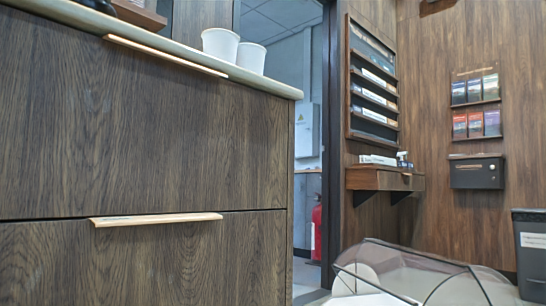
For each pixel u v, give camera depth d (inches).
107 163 17.59
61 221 15.87
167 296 19.74
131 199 18.44
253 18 147.06
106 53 17.85
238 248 24.08
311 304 74.91
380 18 114.07
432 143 111.77
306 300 77.14
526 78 95.26
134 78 18.94
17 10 15.03
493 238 97.42
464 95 104.65
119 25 17.62
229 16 62.22
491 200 98.59
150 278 19.01
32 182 15.10
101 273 17.08
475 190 101.72
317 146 143.67
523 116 94.96
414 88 117.68
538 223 78.63
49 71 15.83
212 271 22.26
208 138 22.60
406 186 97.63
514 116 96.45
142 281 18.66
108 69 17.88
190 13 55.71
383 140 109.68
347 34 94.36
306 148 142.72
